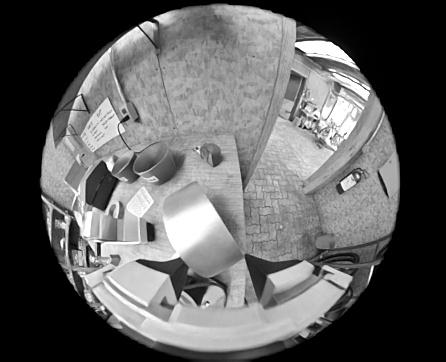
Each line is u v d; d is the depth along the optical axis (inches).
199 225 2.76
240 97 10.45
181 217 2.90
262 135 16.05
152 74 5.25
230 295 4.15
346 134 72.64
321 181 31.10
